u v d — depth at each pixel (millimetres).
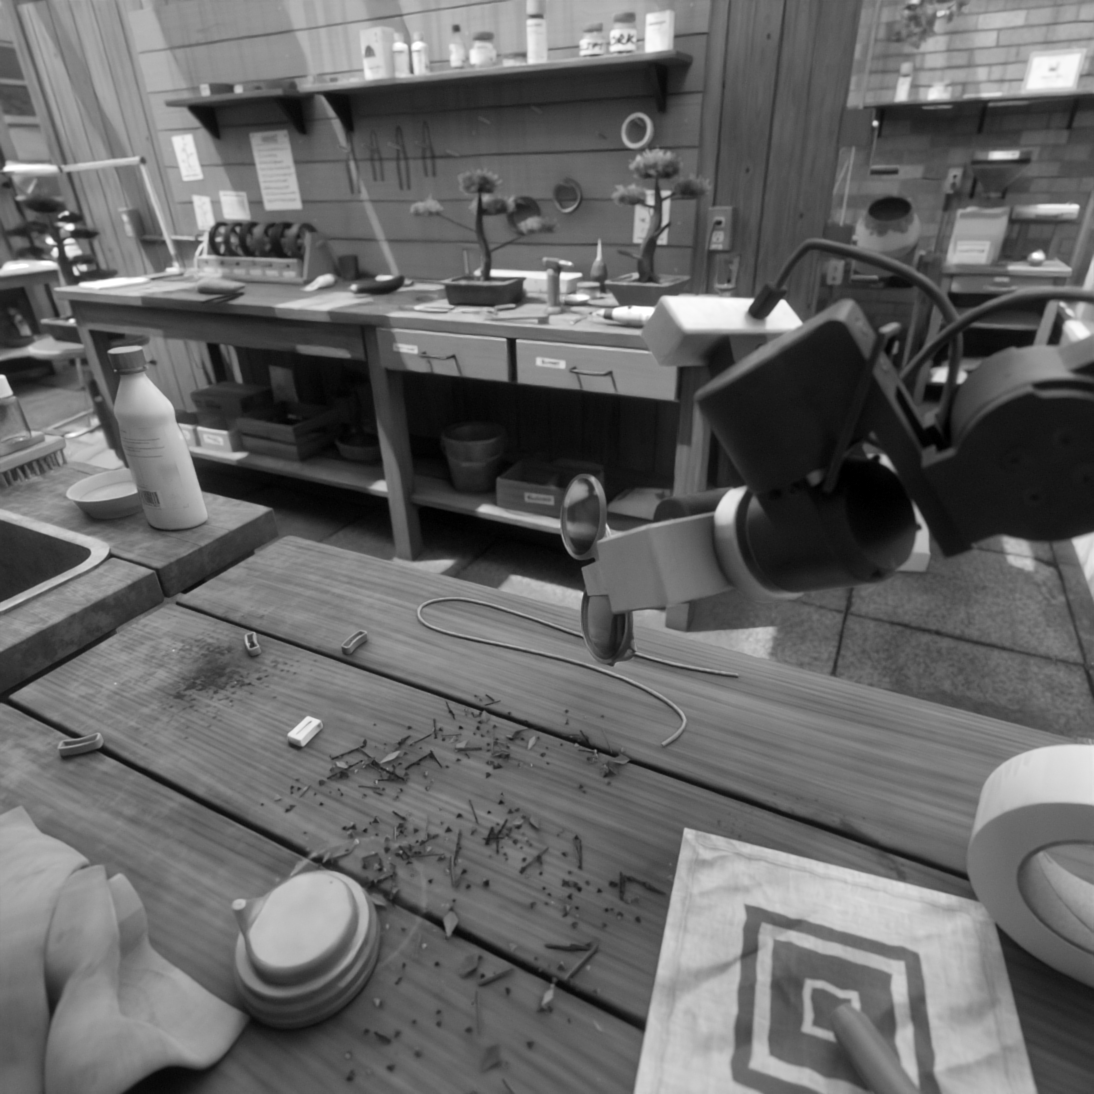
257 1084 310
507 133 2211
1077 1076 305
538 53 1962
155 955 359
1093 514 238
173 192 2966
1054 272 3268
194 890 396
